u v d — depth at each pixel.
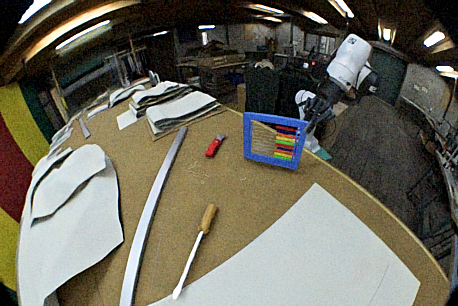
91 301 0.210
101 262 0.325
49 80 1.683
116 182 0.566
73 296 0.191
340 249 0.332
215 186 0.543
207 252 0.379
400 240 0.271
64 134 1.213
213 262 0.358
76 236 0.300
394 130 2.236
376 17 0.971
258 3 2.610
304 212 0.439
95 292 0.241
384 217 0.358
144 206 0.494
